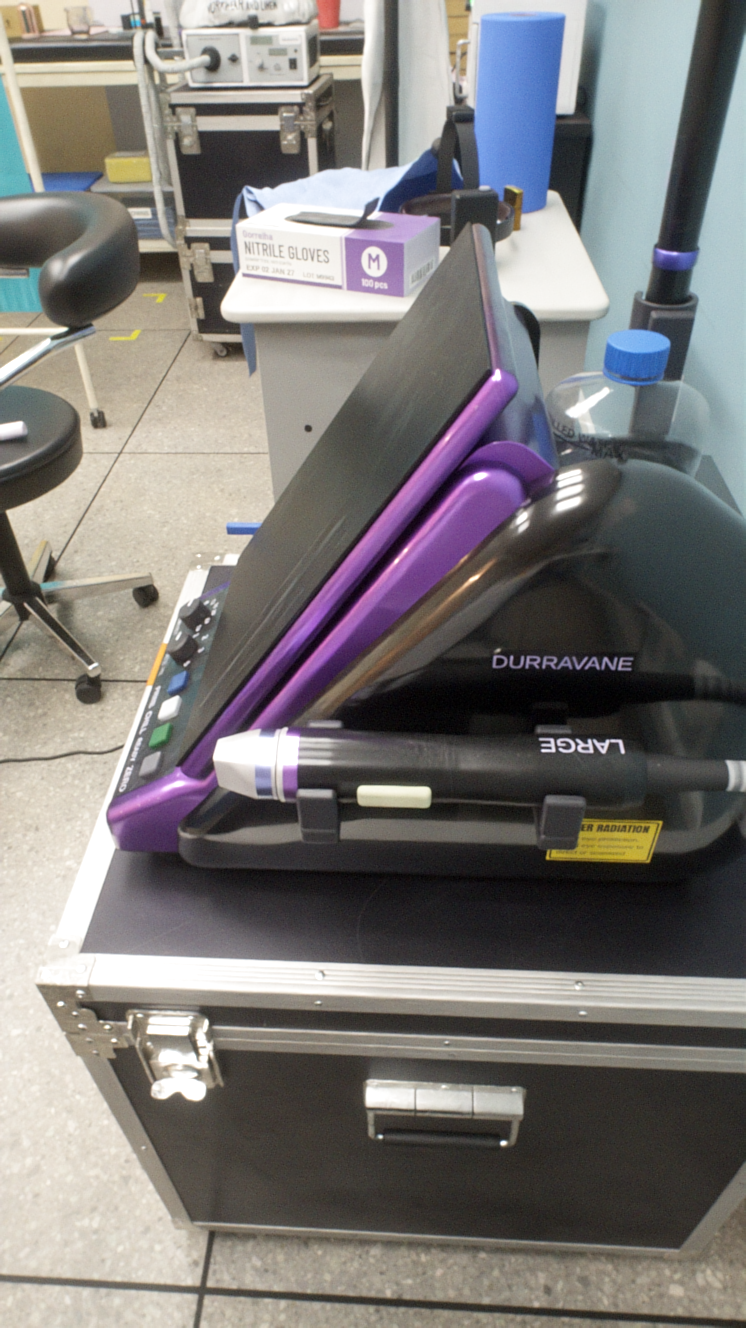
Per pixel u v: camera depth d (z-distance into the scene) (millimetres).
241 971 591
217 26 2514
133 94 3606
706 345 1266
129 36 3085
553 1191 813
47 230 1495
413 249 1049
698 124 570
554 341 1083
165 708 670
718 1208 814
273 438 1195
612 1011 571
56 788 1516
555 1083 653
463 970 587
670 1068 622
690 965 588
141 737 670
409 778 456
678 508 414
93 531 2165
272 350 1112
